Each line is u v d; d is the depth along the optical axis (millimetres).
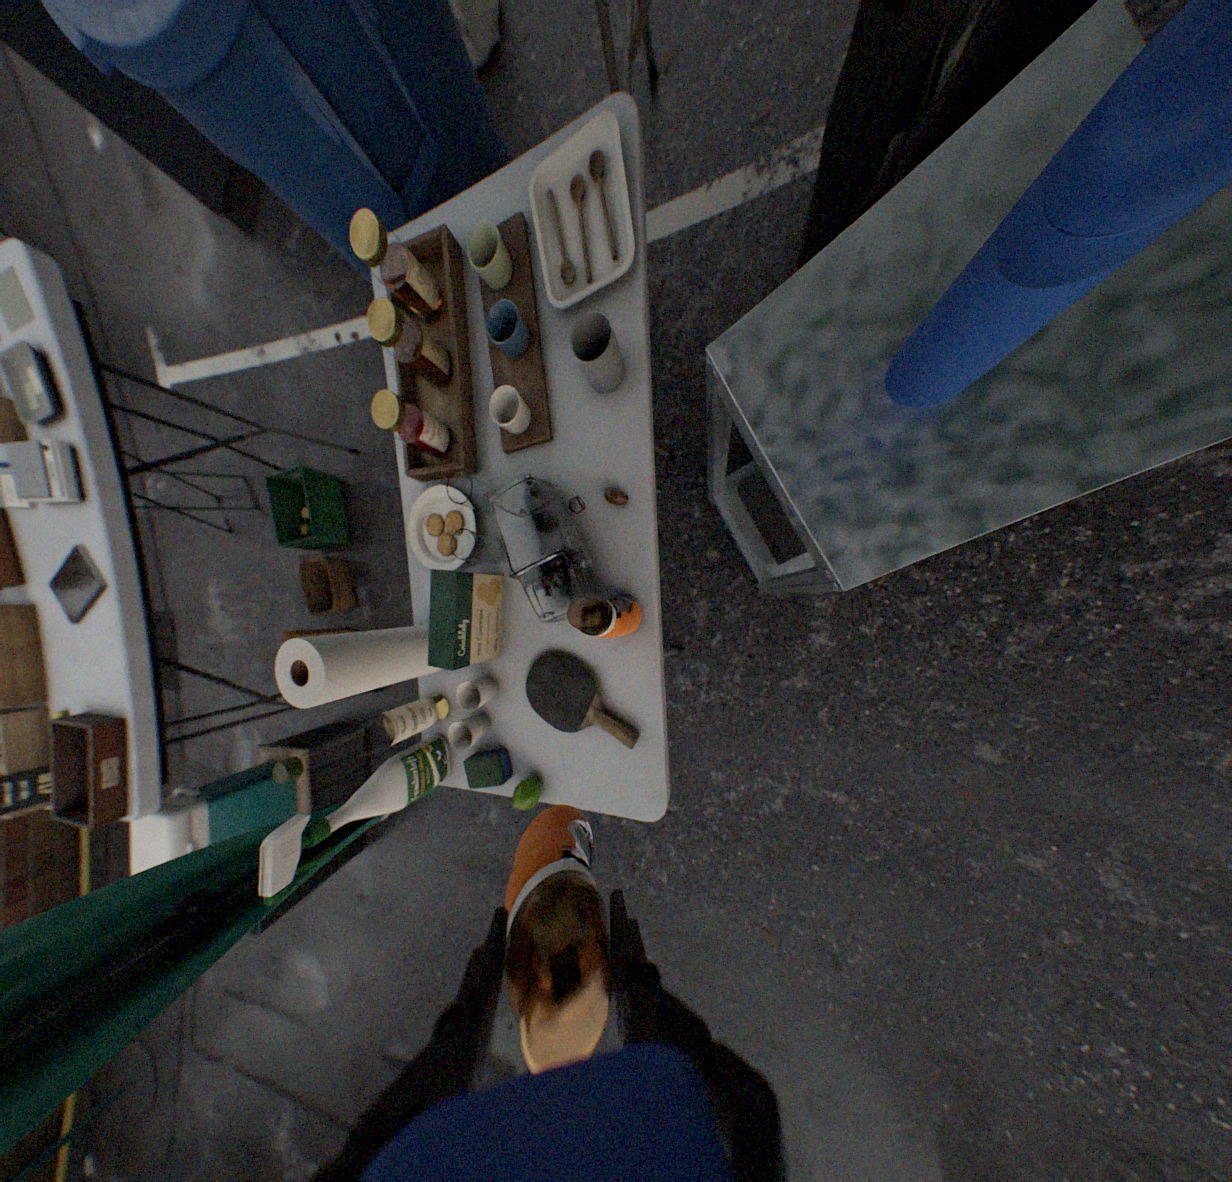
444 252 573
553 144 535
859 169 802
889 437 402
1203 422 336
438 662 530
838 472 420
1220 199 332
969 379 349
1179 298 338
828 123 774
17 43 1408
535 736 619
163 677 2482
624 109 498
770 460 444
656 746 539
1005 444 372
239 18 601
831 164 816
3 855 2632
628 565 536
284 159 736
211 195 1729
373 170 722
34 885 2724
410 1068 116
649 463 515
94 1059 451
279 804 1577
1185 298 337
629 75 931
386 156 763
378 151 754
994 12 641
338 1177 99
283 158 735
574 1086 99
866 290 403
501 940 151
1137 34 345
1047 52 360
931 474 392
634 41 911
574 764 594
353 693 506
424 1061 117
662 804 542
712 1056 119
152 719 1125
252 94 665
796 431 432
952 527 388
